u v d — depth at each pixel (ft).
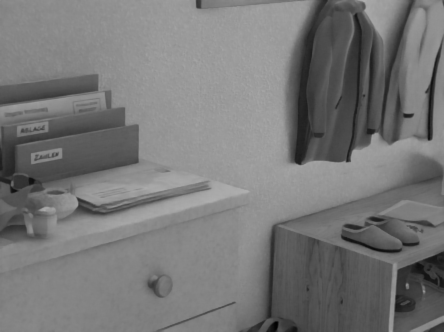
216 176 7.179
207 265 5.319
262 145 7.463
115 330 4.941
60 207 4.773
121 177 5.403
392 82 8.276
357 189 8.422
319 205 8.098
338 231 7.564
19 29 5.778
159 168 5.600
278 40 7.357
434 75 8.427
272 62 7.359
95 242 4.684
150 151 6.680
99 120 5.772
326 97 7.477
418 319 7.498
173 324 5.245
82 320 4.777
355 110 7.669
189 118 6.874
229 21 6.961
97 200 4.991
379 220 7.604
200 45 6.811
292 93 7.587
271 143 7.531
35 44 5.874
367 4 8.016
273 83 7.412
